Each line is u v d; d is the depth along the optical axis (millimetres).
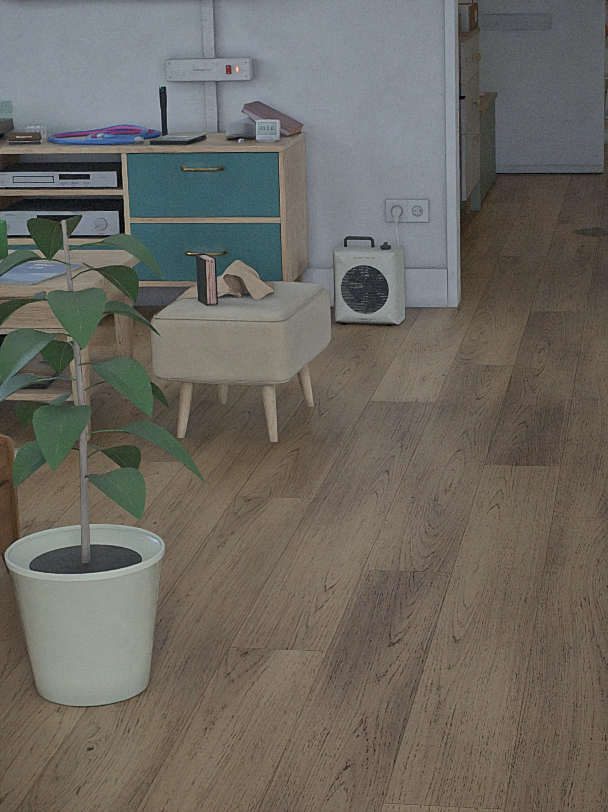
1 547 4025
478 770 3111
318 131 6665
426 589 3947
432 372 5793
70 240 6475
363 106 6617
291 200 6421
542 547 4183
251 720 3331
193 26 6649
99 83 6757
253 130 6453
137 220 6417
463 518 4399
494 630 3712
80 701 3404
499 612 3806
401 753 3183
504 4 9787
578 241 7973
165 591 3980
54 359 3487
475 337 6248
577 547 4176
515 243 7970
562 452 4905
